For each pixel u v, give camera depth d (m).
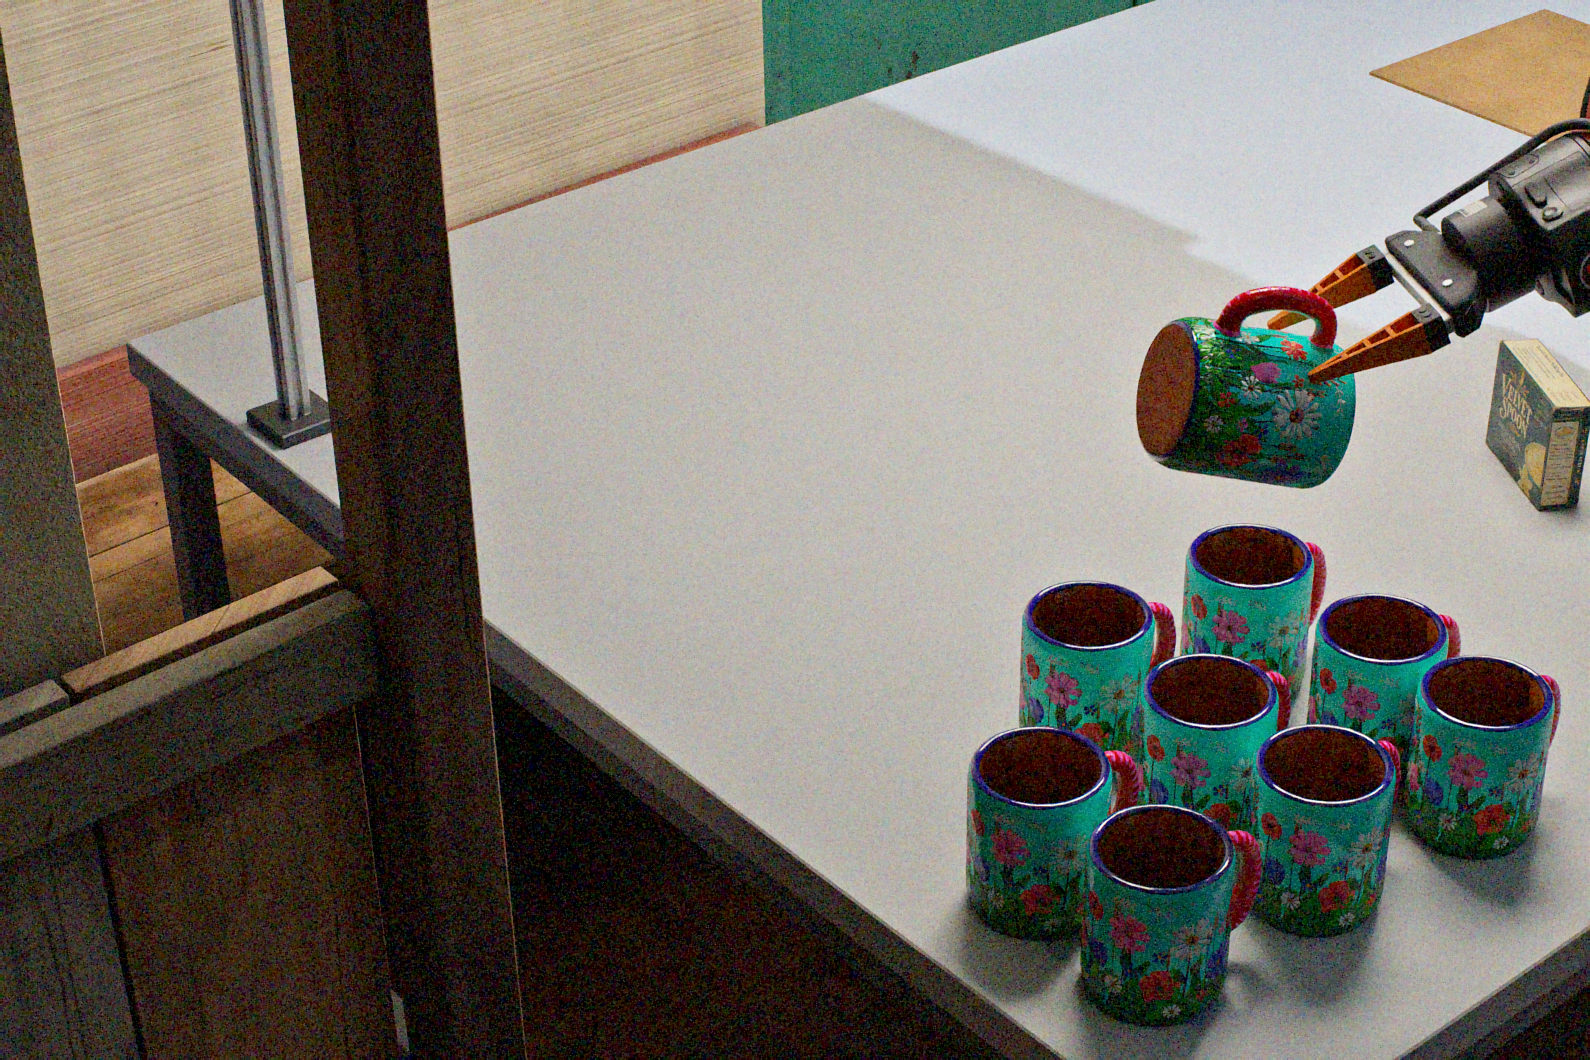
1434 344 1.487
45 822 1.480
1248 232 2.483
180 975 1.624
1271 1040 1.556
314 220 1.469
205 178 2.841
